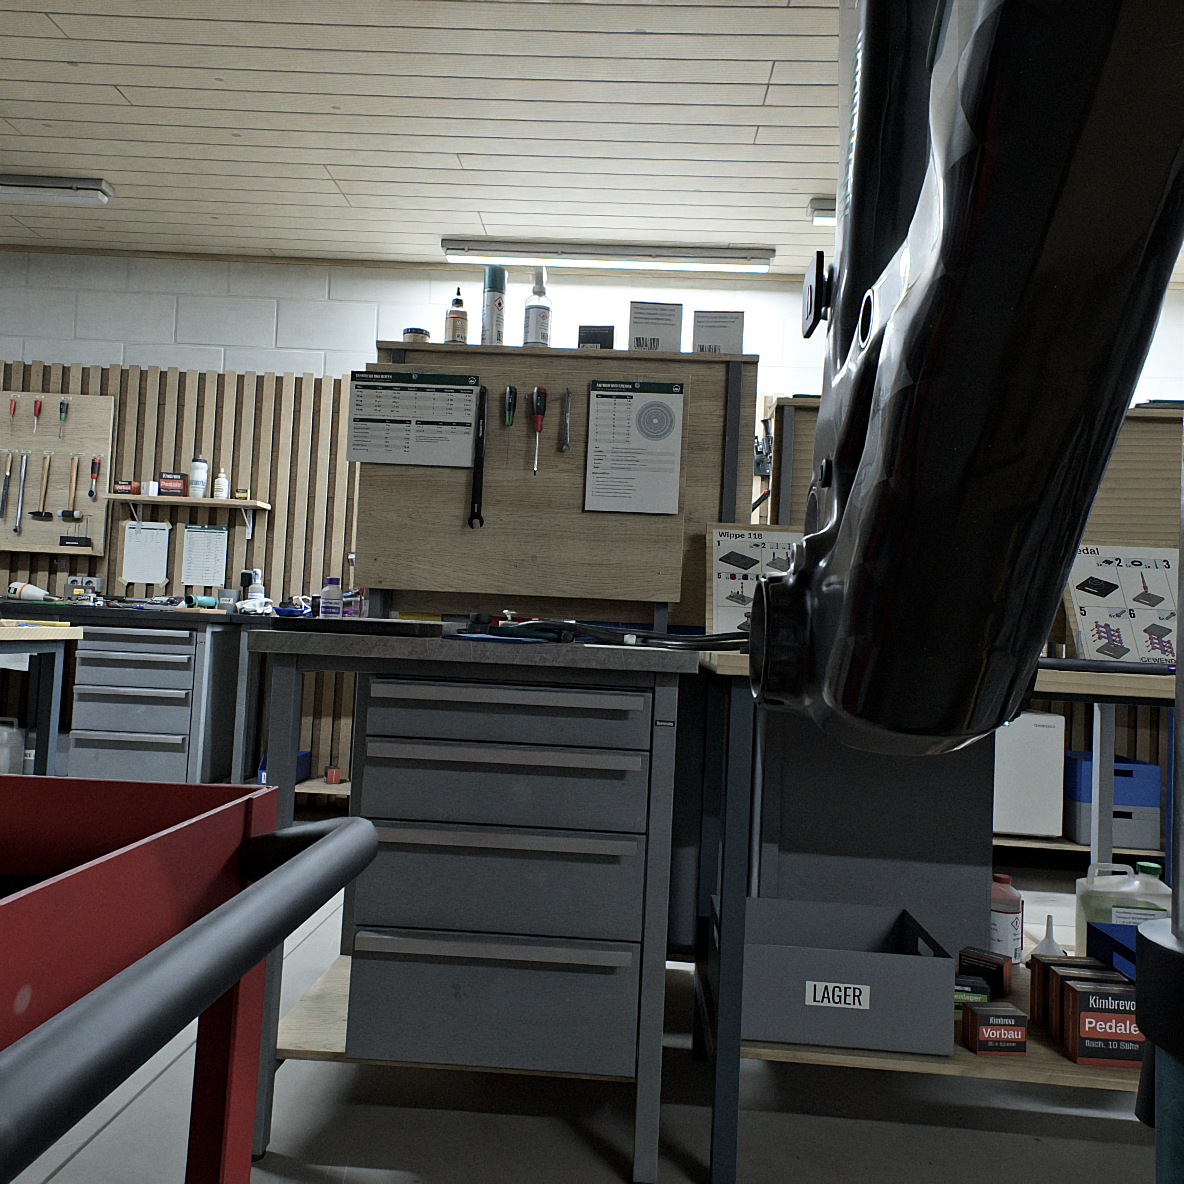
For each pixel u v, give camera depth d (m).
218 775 4.223
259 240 4.484
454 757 1.589
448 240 4.342
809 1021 1.653
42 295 4.727
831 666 0.291
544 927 1.605
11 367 4.677
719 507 2.222
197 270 4.698
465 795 1.620
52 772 2.819
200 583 4.578
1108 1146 1.817
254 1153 1.612
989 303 0.213
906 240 0.263
